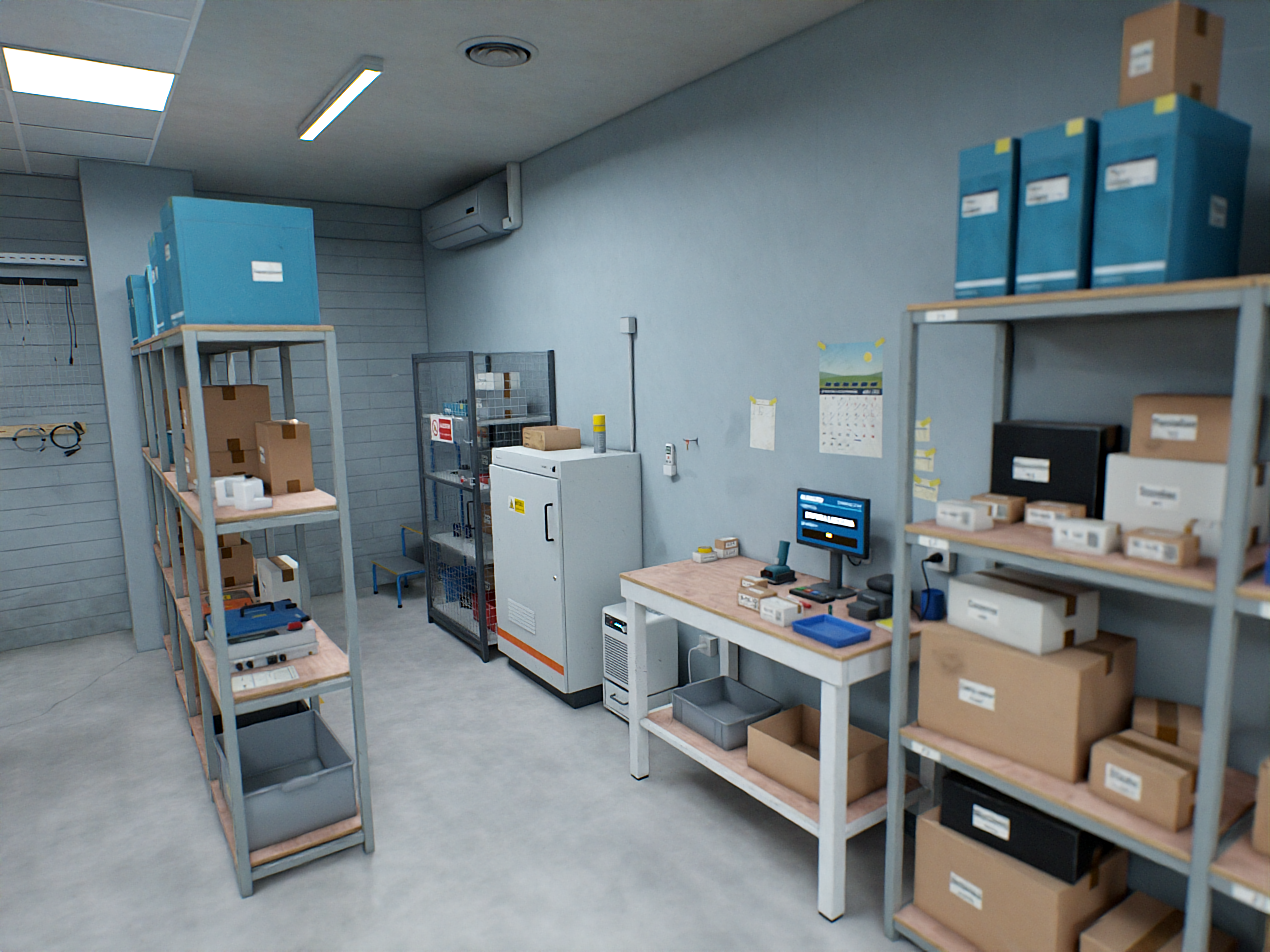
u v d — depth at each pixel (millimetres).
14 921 2627
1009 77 2384
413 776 3495
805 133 3049
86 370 5247
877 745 2848
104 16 2775
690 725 3271
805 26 2976
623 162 4041
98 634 5454
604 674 4050
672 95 3672
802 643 2497
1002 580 2282
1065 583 2241
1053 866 2123
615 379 4305
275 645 2954
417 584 6520
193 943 2509
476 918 2595
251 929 2566
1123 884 2257
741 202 3373
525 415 4855
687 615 2986
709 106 3475
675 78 3501
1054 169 1848
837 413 3059
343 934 2535
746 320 3421
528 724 3971
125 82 3397
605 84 3559
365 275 6195
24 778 3547
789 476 3306
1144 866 2297
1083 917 2148
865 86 2805
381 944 2488
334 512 2747
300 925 2580
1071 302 1820
